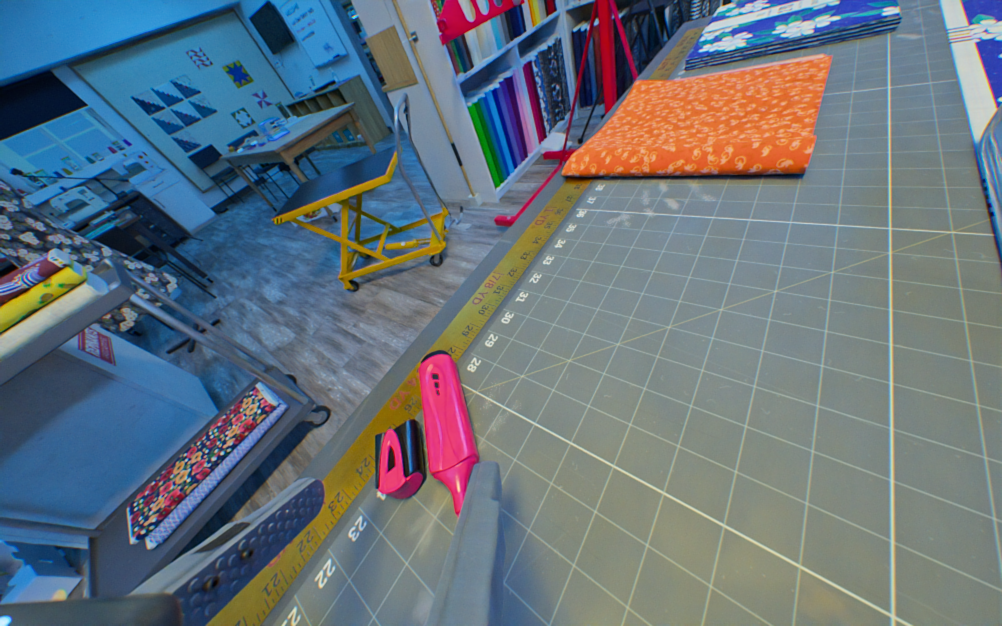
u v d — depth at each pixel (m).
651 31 2.215
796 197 0.257
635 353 0.213
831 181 0.257
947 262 0.187
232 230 4.212
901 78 0.315
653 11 1.739
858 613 0.116
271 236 3.518
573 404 0.203
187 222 4.646
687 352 0.202
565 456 0.184
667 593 0.135
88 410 1.209
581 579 0.147
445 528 0.180
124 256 2.073
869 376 0.163
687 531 0.146
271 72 5.355
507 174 2.392
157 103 4.467
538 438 0.196
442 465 0.185
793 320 0.194
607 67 1.696
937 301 0.175
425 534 0.181
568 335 0.240
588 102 2.764
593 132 0.464
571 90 2.749
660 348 0.209
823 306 0.193
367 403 0.260
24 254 1.739
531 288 0.287
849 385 0.163
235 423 1.298
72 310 0.830
